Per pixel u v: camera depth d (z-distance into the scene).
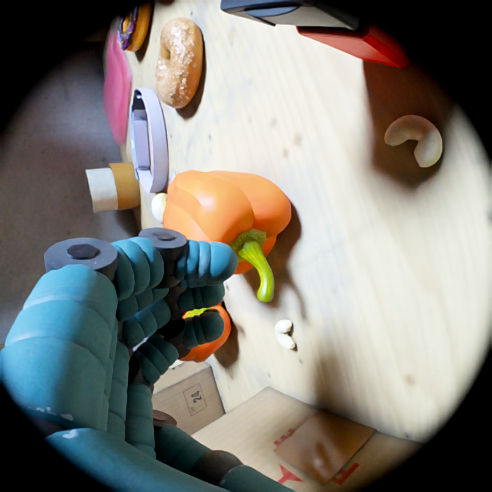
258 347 0.239
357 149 0.113
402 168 0.099
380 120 0.100
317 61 0.116
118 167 0.464
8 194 0.459
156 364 0.089
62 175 0.527
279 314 0.198
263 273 0.143
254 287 0.219
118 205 0.481
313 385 0.183
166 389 0.334
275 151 0.159
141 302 0.069
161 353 0.091
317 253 0.151
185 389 0.348
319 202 0.140
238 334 0.269
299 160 0.145
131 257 0.050
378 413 0.136
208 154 0.231
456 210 0.085
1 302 0.427
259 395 0.227
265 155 0.168
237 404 0.326
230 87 0.179
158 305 0.087
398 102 0.092
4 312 0.428
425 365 0.107
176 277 0.062
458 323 0.092
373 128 0.104
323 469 0.121
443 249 0.092
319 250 0.149
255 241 0.144
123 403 0.060
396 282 0.113
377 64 0.093
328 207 0.136
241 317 0.254
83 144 0.560
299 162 0.145
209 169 0.236
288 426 0.171
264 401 0.214
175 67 0.194
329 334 0.158
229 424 0.194
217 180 0.136
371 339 0.132
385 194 0.108
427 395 0.108
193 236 0.136
